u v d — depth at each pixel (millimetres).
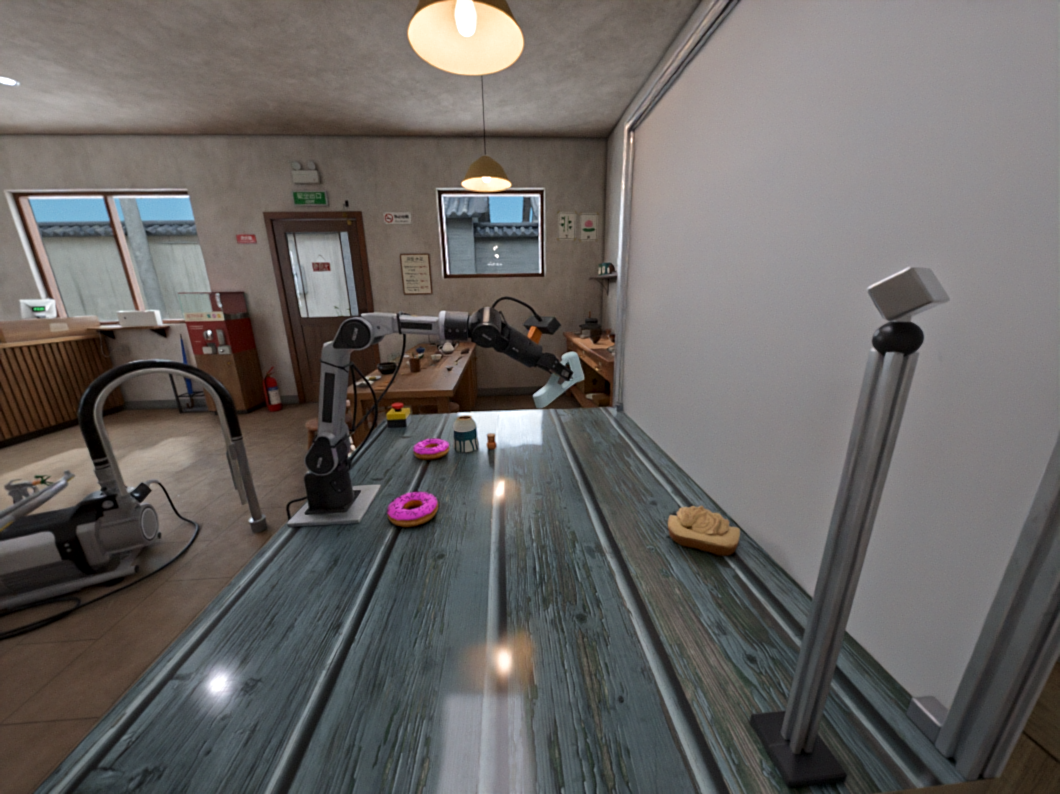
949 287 379
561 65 2709
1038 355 316
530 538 721
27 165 3679
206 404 4401
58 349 3718
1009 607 320
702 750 383
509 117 3504
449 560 665
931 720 384
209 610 566
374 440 1221
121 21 2175
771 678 452
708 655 483
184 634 526
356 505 827
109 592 1608
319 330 4331
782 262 607
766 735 384
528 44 2471
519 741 394
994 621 329
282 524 2124
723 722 407
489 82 2912
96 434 1660
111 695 1214
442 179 4002
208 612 562
